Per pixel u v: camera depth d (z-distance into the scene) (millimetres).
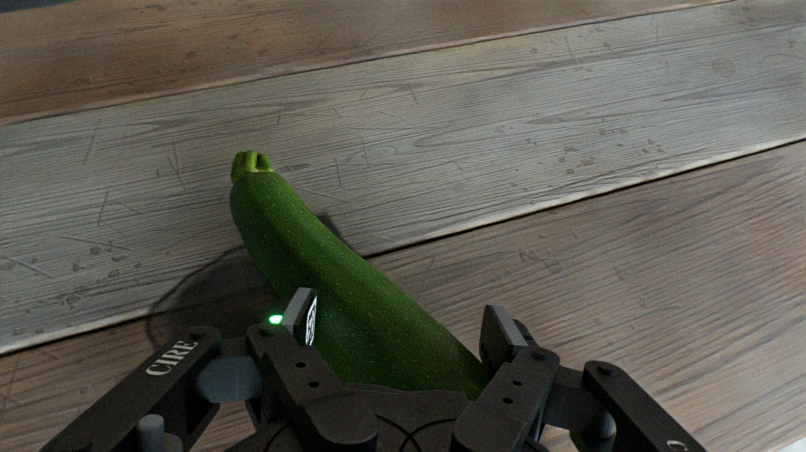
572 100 314
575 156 287
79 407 194
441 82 315
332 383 102
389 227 251
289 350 115
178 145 272
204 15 337
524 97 312
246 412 197
